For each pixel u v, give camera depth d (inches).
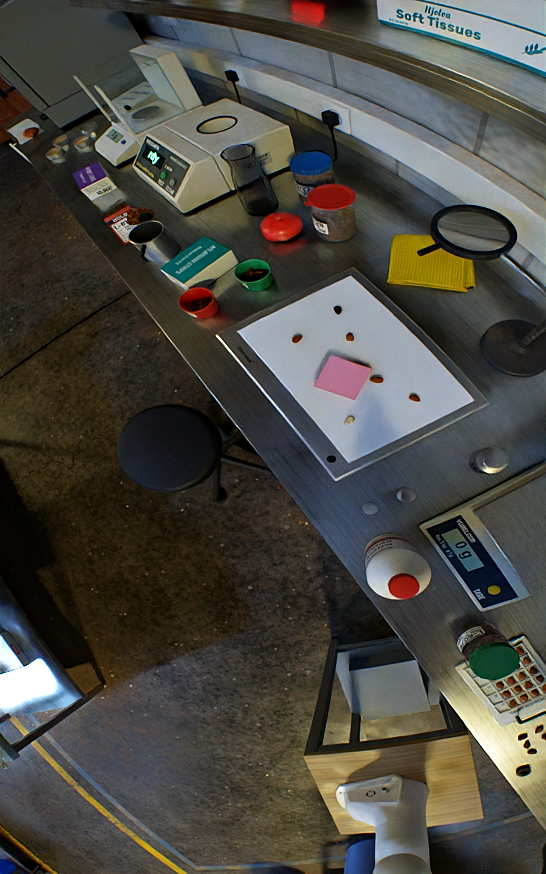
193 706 66.16
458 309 27.15
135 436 47.56
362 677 50.84
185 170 27.88
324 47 9.74
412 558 19.87
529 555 22.63
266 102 31.83
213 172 28.56
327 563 62.96
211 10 10.47
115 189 35.61
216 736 64.69
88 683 71.55
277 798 60.64
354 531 27.92
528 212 18.87
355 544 27.83
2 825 78.14
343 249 29.44
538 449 25.32
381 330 27.55
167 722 67.12
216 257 29.31
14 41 22.16
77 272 78.96
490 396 26.34
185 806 64.82
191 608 67.52
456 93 8.36
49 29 22.24
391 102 20.06
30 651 66.14
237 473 67.30
